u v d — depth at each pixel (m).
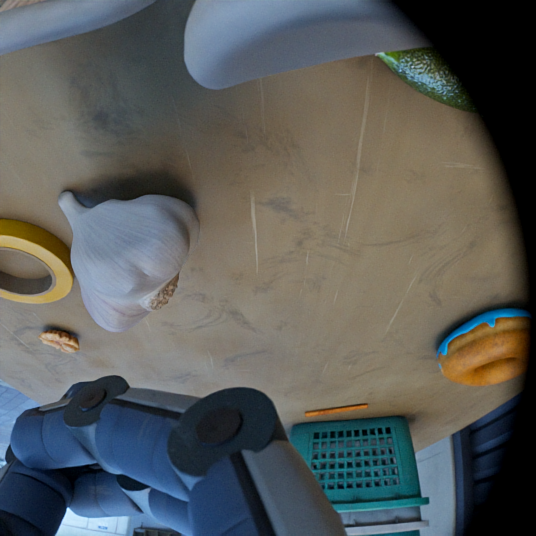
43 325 0.315
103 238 0.151
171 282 0.166
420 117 0.104
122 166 0.160
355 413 0.420
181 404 0.054
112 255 0.146
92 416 0.064
